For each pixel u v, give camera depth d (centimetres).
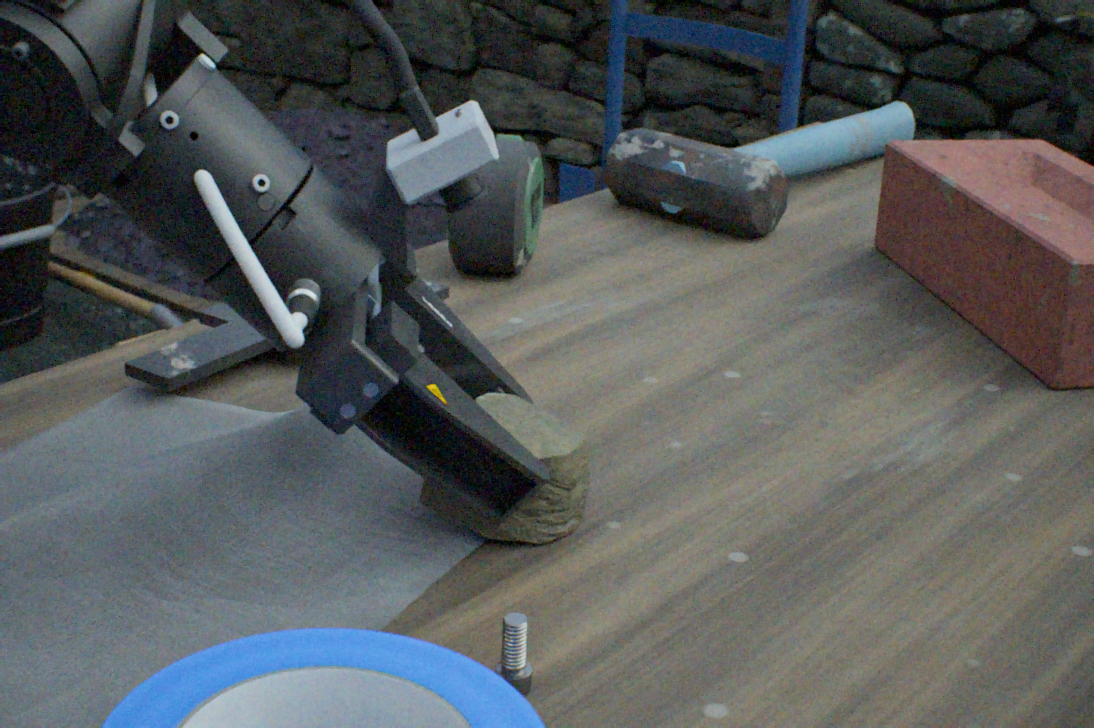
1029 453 65.9
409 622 51.8
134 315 271.9
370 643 43.4
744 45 238.6
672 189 93.0
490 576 54.8
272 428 61.0
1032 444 66.7
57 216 317.0
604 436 65.9
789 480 62.7
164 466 57.3
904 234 87.2
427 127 52.2
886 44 294.8
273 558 55.1
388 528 57.6
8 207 242.3
